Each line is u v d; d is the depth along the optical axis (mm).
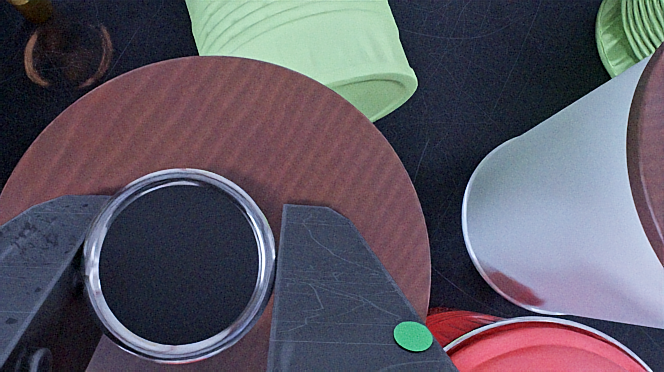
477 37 328
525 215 222
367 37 219
